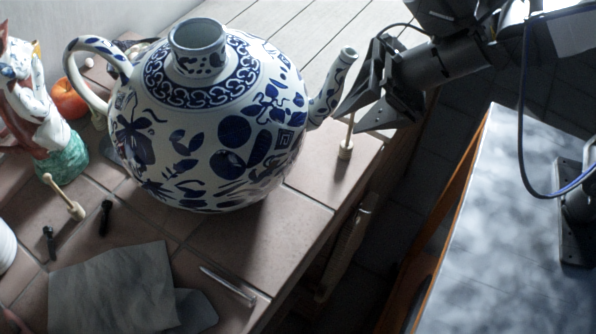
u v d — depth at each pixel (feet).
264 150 1.415
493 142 2.152
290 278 1.749
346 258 2.775
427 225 3.477
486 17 1.315
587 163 1.598
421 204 5.137
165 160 1.354
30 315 1.560
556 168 2.031
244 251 1.783
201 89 1.362
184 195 1.458
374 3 3.191
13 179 1.974
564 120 6.014
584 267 1.705
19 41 1.472
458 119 5.959
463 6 1.329
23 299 1.600
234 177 1.408
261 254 1.776
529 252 1.778
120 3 2.517
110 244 1.784
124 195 1.934
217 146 1.349
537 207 1.917
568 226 1.814
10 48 1.398
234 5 3.154
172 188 1.426
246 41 1.537
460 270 1.739
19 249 1.743
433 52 1.545
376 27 3.001
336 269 2.618
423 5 1.363
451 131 5.824
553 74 6.654
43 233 1.761
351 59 1.356
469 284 1.699
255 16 3.064
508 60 1.314
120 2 2.512
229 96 1.371
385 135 2.408
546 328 1.558
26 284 1.645
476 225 1.866
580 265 1.699
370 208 2.557
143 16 2.763
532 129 2.212
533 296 1.651
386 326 3.580
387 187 4.335
